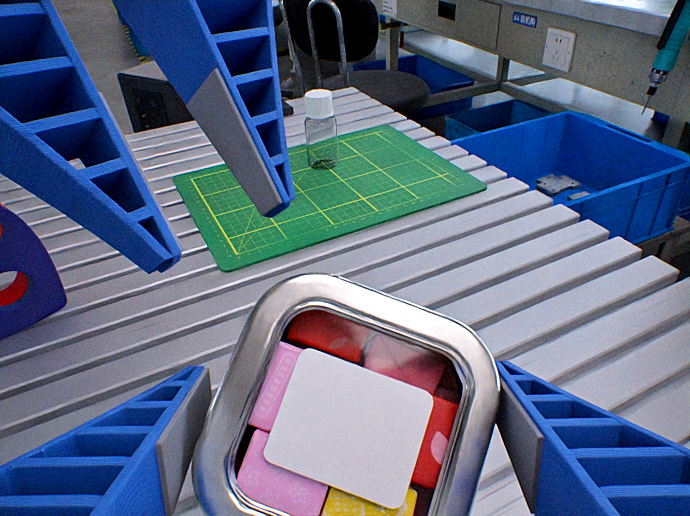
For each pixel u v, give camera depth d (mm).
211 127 131
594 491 77
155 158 683
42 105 106
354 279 453
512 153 1099
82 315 433
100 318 428
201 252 510
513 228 506
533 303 429
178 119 2215
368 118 770
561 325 396
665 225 970
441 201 549
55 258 504
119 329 416
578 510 80
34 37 102
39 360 393
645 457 86
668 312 400
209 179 618
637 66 1075
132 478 84
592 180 1102
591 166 1094
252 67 140
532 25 1301
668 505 77
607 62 1137
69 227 550
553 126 1111
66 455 96
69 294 457
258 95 138
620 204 873
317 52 1322
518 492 290
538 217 520
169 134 757
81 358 392
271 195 127
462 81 2707
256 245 499
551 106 2255
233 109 123
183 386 116
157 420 108
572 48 1204
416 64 3076
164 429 99
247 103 142
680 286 424
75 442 97
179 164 664
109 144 102
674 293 418
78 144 106
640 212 912
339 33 1249
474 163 624
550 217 519
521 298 422
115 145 101
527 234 498
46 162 94
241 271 471
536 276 444
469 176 591
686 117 1011
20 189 629
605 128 1035
